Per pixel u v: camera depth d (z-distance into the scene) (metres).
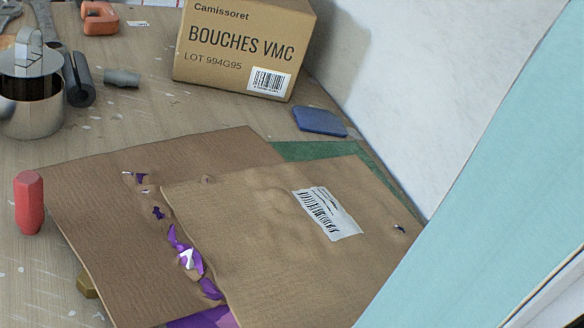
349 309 0.420
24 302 0.383
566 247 0.131
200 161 0.532
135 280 0.398
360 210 0.514
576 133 0.125
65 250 0.427
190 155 0.538
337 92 0.699
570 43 0.125
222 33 0.603
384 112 0.596
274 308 0.409
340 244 0.465
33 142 0.526
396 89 0.567
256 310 0.404
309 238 0.463
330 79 0.713
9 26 0.731
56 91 0.558
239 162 0.541
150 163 0.518
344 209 0.508
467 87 0.448
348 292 0.432
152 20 0.813
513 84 0.147
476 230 0.172
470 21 0.428
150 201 0.476
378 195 0.542
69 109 0.580
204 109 0.622
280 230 0.468
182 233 0.455
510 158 0.152
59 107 0.526
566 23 0.125
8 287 0.391
